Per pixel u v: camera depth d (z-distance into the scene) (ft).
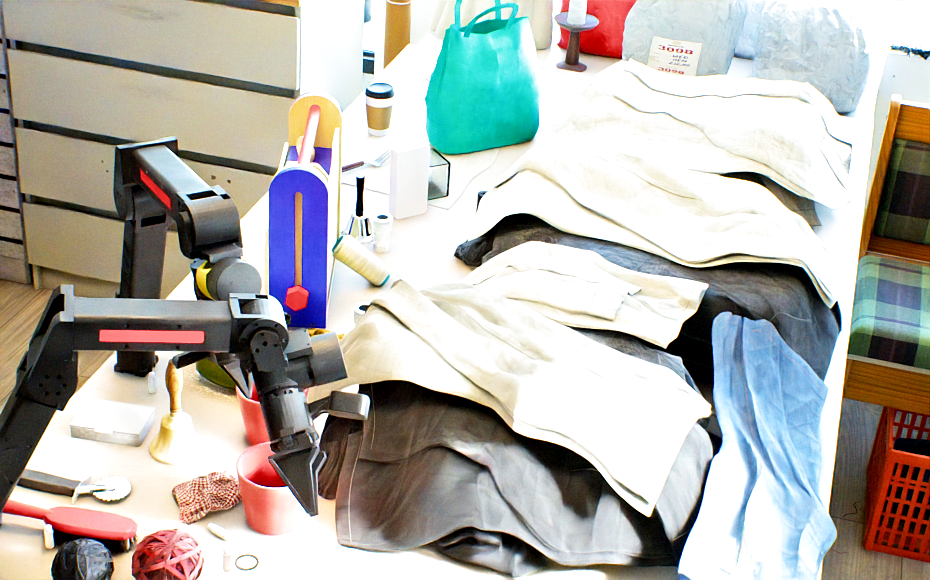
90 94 12.209
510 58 10.129
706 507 6.479
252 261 8.758
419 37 13.098
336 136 8.514
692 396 6.678
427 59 11.790
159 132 12.198
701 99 10.097
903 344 10.492
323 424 7.371
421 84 11.326
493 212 8.557
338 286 8.569
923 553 10.927
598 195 8.616
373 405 6.883
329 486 6.866
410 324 6.915
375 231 8.872
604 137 9.743
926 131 11.402
